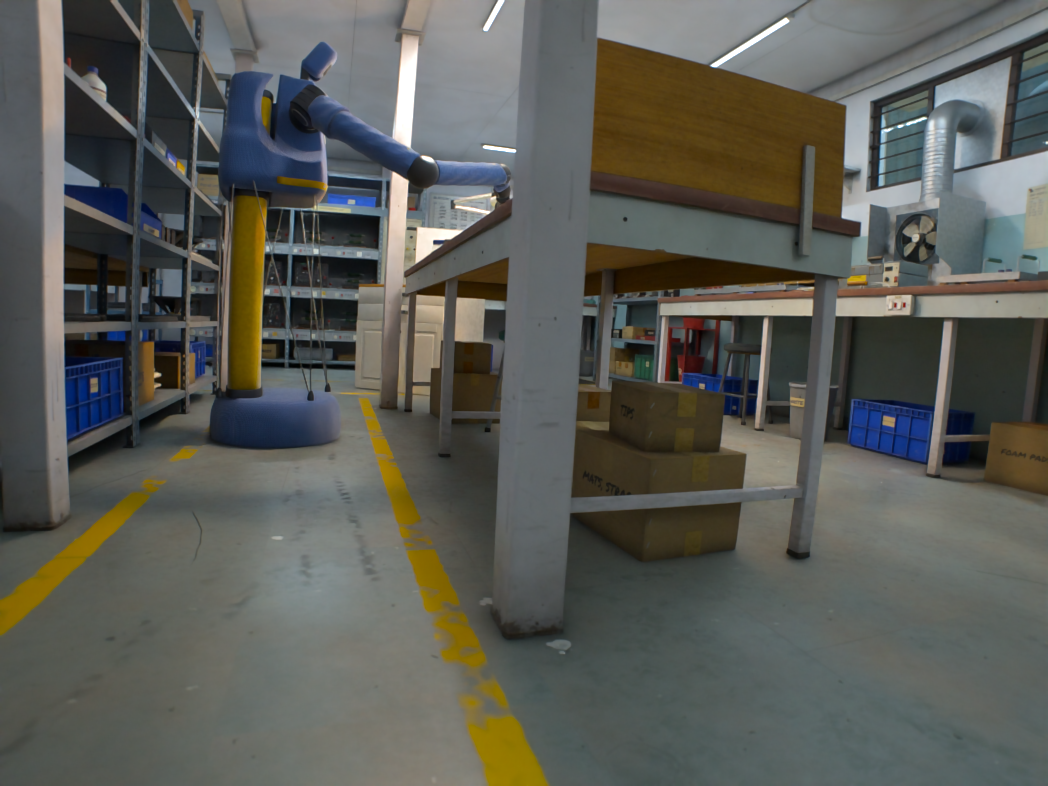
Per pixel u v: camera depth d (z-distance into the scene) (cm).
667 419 138.5
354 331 610.4
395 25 335.2
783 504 185.8
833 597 115.6
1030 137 258.8
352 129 211.3
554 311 92.3
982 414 278.4
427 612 103.3
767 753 68.7
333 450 229.6
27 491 120.7
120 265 306.4
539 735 71.4
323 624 95.5
